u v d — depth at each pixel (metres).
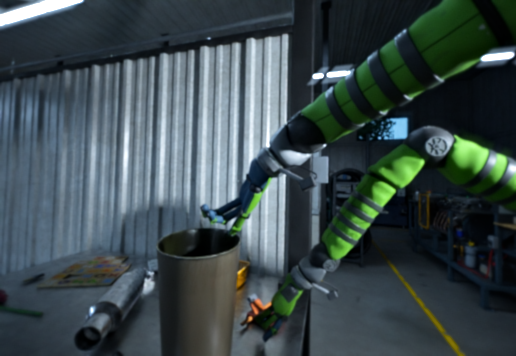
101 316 0.608
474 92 6.813
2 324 0.684
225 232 0.690
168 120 1.305
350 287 2.877
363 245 3.830
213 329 0.487
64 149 1.537
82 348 0.568
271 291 0.920
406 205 6.487
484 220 3.070
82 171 1.487
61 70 1.562
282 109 1.100
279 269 1.077
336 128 0.355
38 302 0.804
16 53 6.068
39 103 1.624
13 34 5.237
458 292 2.812
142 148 1.354
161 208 1.290
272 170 0.418
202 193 1.209
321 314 2.288
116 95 1.421
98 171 1.452
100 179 1.435
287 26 1.094
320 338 1.943
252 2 4.115
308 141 0.391
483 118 6.432
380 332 2.038
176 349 0.480
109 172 1.424
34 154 1.613
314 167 1.042
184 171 1.253
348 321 2.185
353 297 2.634
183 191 1.252
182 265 0.450
